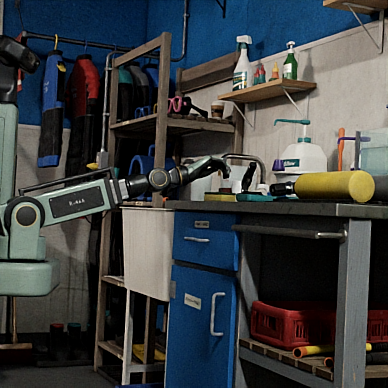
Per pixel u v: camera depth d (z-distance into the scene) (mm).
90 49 4672
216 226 2359
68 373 3920
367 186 1840
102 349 3998
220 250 2324
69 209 2176
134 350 3626
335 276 2388
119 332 3950
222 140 3736
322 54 2974
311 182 1969
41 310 4541
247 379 2240
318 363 1905
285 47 3242
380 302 2445
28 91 4512
